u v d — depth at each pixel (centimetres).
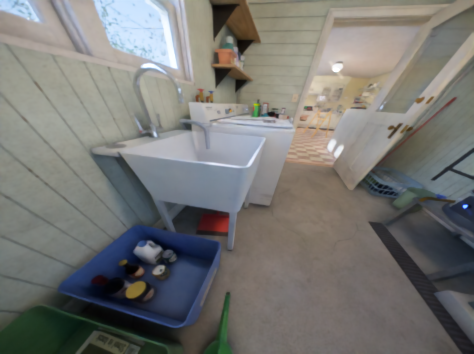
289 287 79.7
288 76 176.9
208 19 102.4
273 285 80.2
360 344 61.8
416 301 77.0
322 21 142.8
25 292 48.3
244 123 99.3
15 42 35.5
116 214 72.7
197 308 57.4
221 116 114.6
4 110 36.4
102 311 66.8
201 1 91.5
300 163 254.3
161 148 73.7
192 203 68.8
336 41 270.8
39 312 47.9
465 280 88.2
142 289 63.5
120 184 70.7
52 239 51.5
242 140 94.3
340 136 299.2
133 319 65.0
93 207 61.7
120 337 58.9
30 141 41.5
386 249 105.1
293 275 85.5
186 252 89.7
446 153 144.4
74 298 62.9
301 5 138.9
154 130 72.7
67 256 57.2
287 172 217.4
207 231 110.4
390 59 347.1
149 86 72.3
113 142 56.7
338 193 171.2
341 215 136.0
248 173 51.7
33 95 40.0
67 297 60.9
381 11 131.0
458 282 86.9
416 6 125.4
